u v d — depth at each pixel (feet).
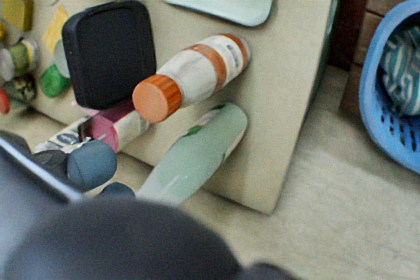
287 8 0.949
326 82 3.108
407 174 1.891
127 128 1.304
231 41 0.995
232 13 1.006
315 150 2.025
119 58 1.159
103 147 0.331
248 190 1.452
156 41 1.271
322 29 0.928
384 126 1.700
